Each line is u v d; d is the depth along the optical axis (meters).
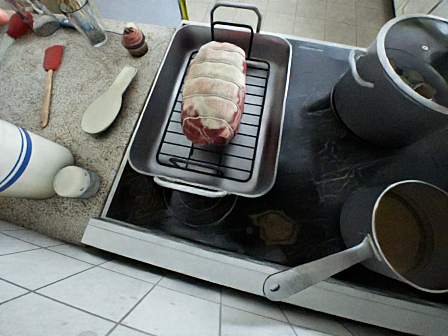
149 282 0.284
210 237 0.347
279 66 0.437
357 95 0.347
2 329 0.134
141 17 0.936
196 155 0.393
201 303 0.260
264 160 0.378
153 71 0.474
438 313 0.278
